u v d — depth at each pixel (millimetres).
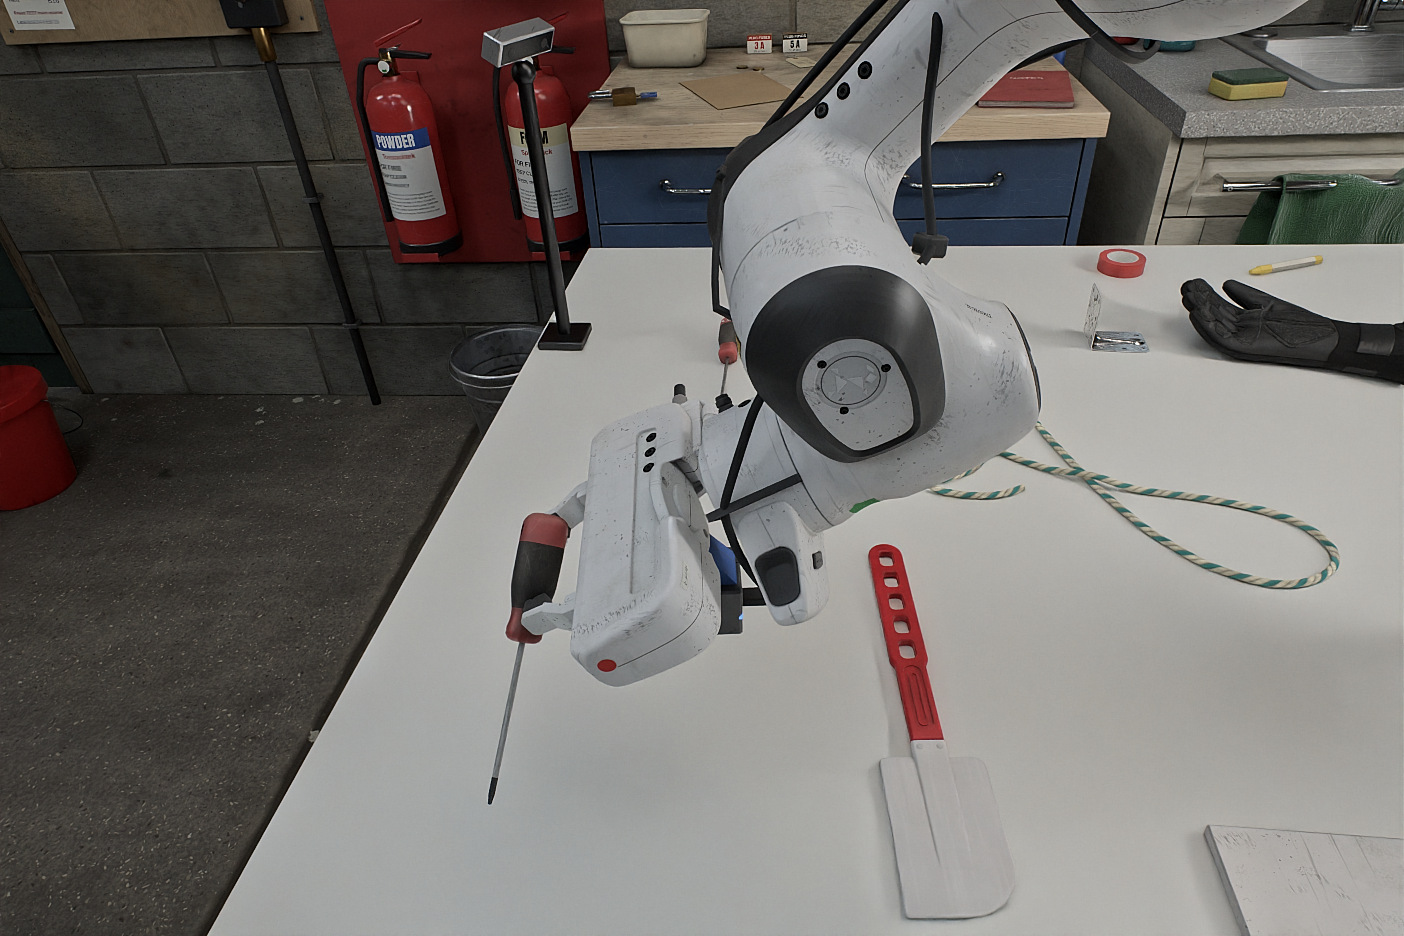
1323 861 555
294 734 1631
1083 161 1496
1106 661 704
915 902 551
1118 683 686
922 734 648
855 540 837
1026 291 1241
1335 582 759
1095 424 970
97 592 1978
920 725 656
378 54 1930
